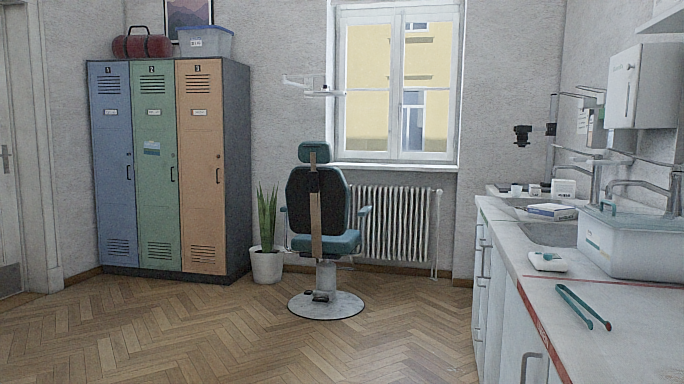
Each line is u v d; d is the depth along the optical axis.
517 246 1.330
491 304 1.688
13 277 3.275
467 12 3.348
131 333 2.701
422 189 3.653
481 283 2.102
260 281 3.612
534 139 3.359
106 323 2.837
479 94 3.405
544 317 0.806
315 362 2.388
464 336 2.725
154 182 3.552
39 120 3.179
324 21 3.597
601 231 1.102
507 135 3.398
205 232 3.507
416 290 3.526
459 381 2.223
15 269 3.288
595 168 2.133
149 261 3.659
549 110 3.310
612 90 1.812
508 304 1.293
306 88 3.639
